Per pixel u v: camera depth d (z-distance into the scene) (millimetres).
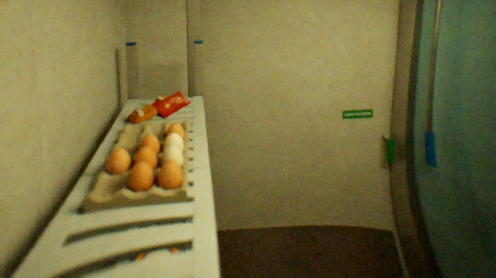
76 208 470
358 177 1433
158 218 444
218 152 1351
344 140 1400
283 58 1318
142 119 769
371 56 1355
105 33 860
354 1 1312
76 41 648
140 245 404
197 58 953
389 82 1381
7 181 424
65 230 438
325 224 1449
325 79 1349
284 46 1311
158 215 448
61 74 571
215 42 1281
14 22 424
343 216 1451
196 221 434
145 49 1165
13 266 487
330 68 1344
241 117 1338
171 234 415
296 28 1305
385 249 1479
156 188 474
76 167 635
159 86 1191
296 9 1293
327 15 1309
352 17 1321
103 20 844
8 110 410
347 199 1443
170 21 1159
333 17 1313
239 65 1304
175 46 1174
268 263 1443
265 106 1341
